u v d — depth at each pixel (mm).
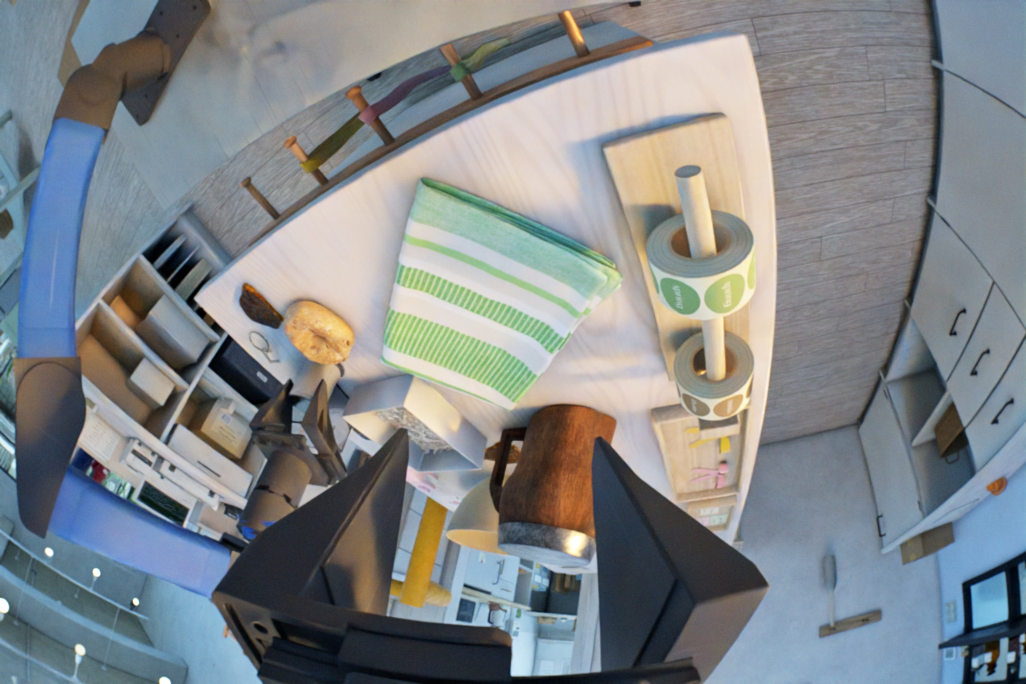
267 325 455
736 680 1156
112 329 1056
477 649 52
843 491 1466
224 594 52
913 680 511
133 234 1542
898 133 606
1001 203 310
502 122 239
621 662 80
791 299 1184
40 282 147
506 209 287
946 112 414
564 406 465
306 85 272
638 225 265
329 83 270
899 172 687
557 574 4287
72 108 143
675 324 327
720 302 206
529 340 380
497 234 290
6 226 1300
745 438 429
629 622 82
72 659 1436
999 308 399
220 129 308
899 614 826
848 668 836
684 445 492
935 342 778
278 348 503
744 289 202
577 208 278
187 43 224
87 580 3601
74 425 159
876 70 516
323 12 220
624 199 252
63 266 167
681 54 177
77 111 149
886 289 1001
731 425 306
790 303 1198
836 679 838
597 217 280
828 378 1429
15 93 693
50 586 2419
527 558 430
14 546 2281
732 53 165
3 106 719
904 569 956
